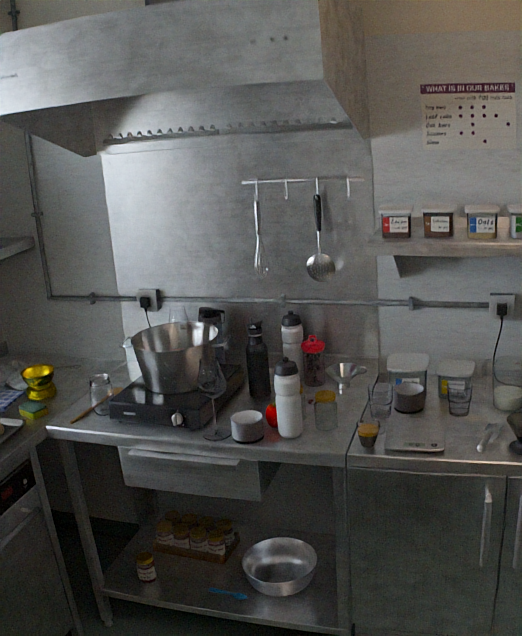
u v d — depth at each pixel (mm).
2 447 2135
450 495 1914
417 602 2066
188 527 2688
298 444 2044
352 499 2010
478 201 2218
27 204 2723
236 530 2833
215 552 2620
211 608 2376
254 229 2473
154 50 1732
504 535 1905
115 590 2492
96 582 2498
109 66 1781
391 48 2140
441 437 1971
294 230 2431
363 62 2131
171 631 2538
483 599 1994
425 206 2159
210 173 2453
